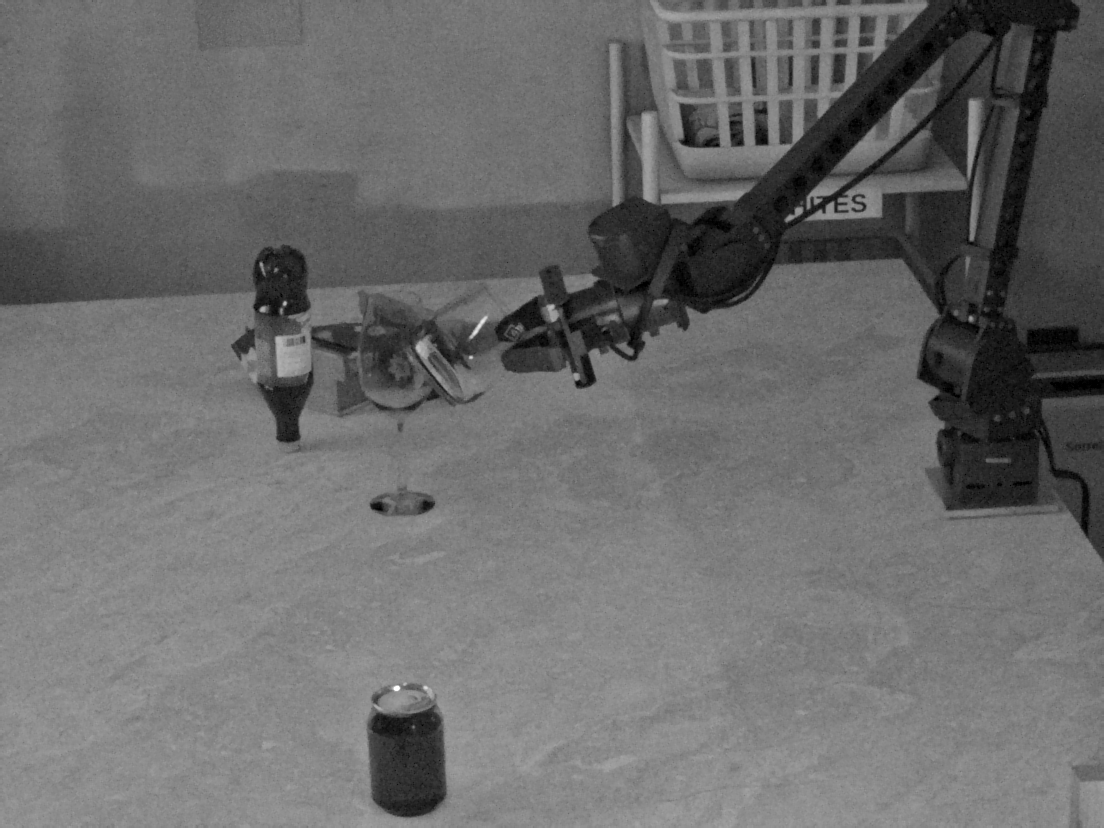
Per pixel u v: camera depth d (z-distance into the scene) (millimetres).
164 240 4165
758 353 3430
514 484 3059
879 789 2397
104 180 4125
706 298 2673
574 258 4232
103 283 4179
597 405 3278
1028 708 2529
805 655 2646
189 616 2760
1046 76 2851
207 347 3501
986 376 2889
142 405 3315
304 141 4133
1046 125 4227
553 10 4099
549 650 2671
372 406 3293
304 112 4118
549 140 4166
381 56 4099
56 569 2873
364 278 4213
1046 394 4042
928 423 3198
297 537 2938
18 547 2929
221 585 2828
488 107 4140
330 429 3227
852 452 3121
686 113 4010
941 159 3886
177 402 3321
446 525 2959
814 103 4098
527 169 4178
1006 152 2861
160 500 3040
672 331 3513
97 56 4060
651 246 2643
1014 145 2855
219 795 2416
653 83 4018
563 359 2631
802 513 2964
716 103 3759
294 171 4147
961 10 2759
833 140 2773
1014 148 2856
